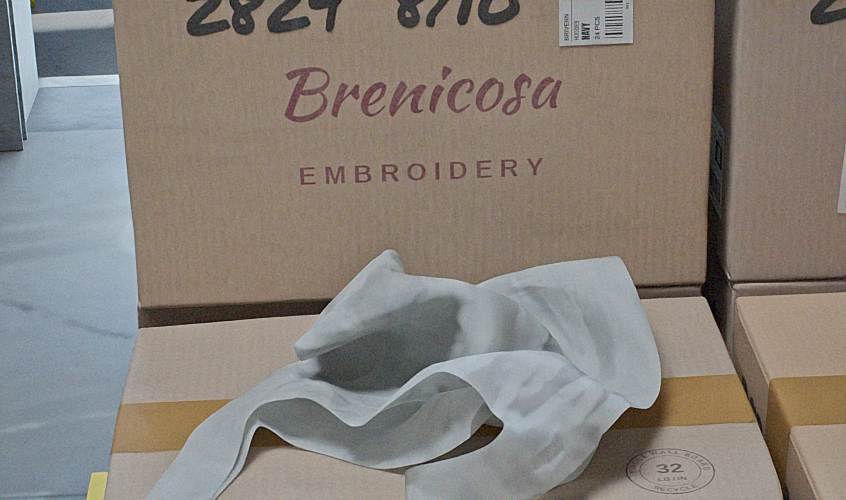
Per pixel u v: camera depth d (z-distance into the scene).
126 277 2.715
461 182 1.605
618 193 1.620
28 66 3.296
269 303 1.648
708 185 1.628
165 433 1.454
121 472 1.407
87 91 3.375
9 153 3.130
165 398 1.503
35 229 2.865
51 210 2.925
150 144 1.580
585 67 1.575
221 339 1.591
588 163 1.607
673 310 1.618
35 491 2.222
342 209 1.610
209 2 1.537
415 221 1.618
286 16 1.545
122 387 2.435
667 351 1.555
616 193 1.620
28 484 2.235
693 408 1.472
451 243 1.628
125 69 1.555
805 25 1.574
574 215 1.625
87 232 2.852
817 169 1.622
